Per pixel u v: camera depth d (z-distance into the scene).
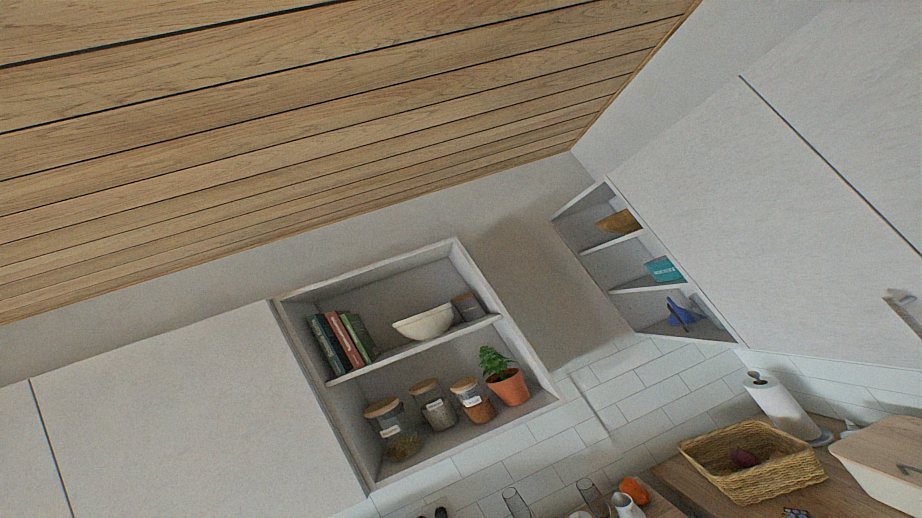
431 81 0.700
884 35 0.382
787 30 0.667
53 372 0.790
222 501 0.744
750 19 0.707
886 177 0.443
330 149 0.808
